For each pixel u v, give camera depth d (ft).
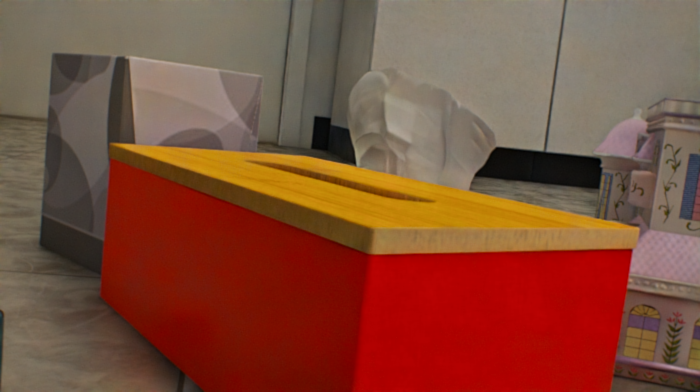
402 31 5.536
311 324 0.776
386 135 1.981
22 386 0.941
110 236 1.339
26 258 1.610
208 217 0.994
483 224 0.796
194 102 1.586
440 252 0.743
